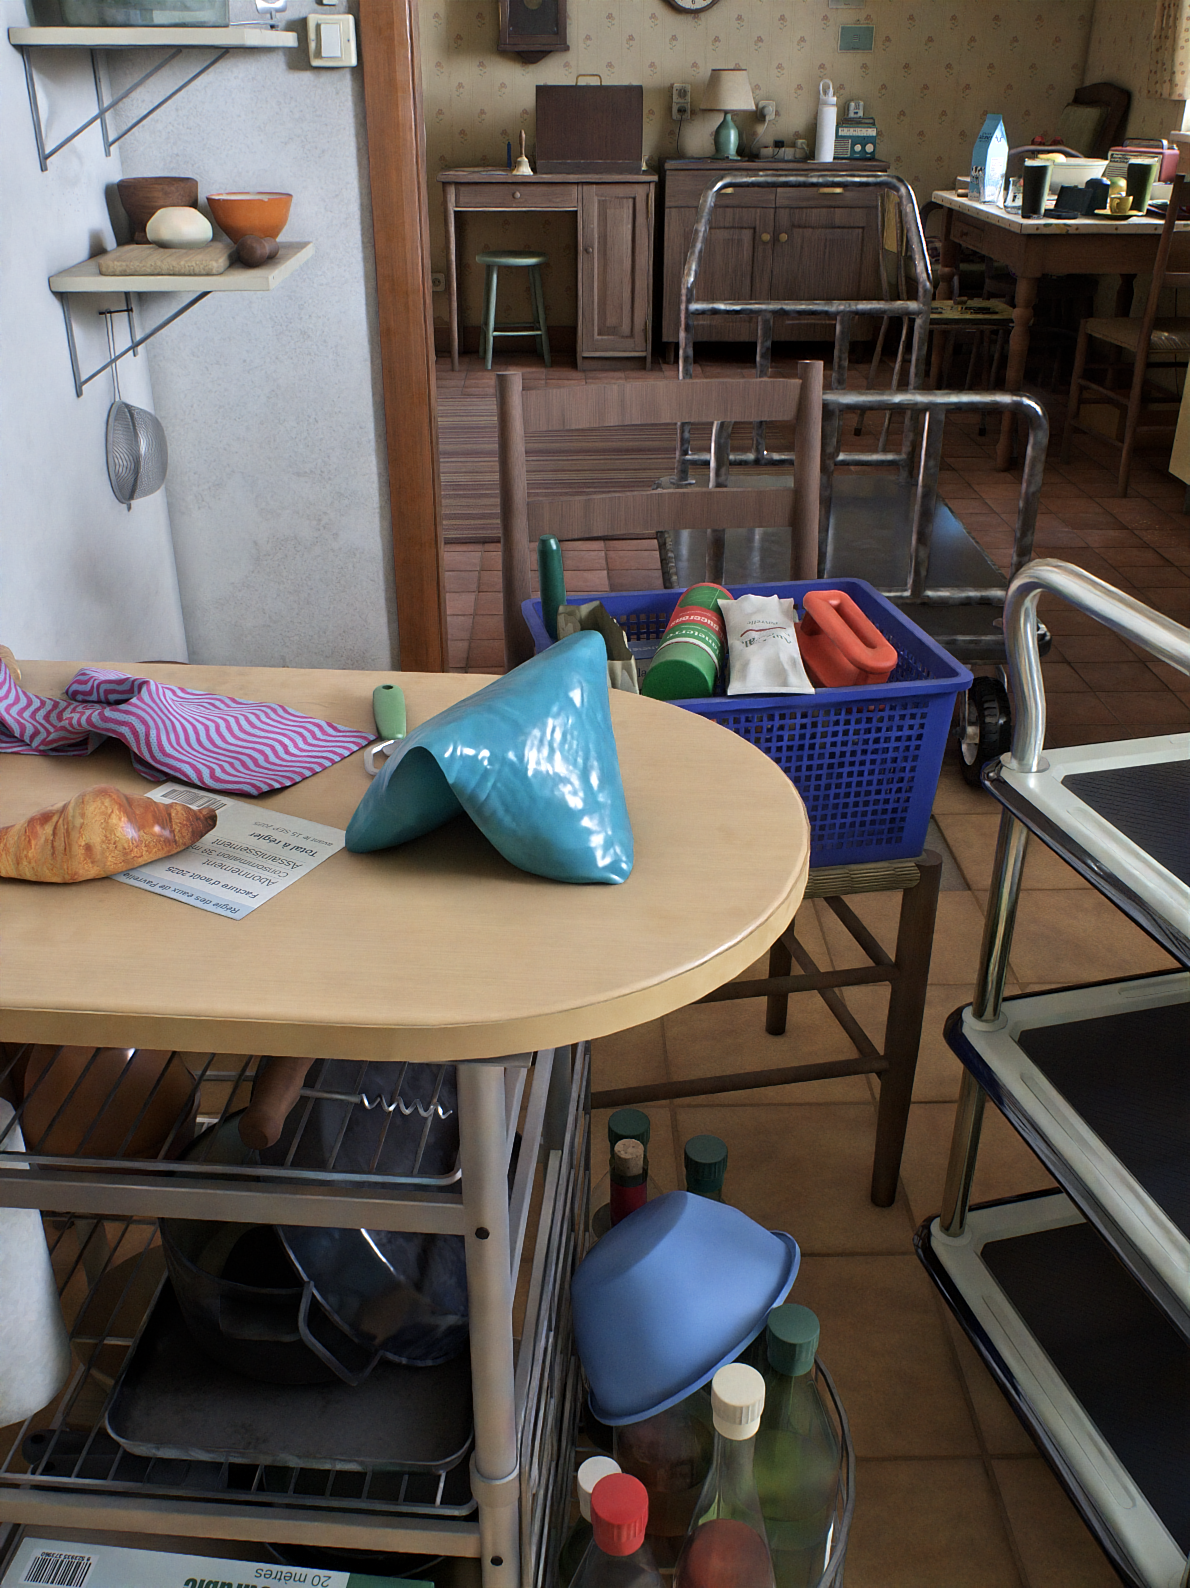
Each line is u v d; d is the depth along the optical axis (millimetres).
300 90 2112
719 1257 1020
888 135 6104
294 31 2077
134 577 2200
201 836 823
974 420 5264
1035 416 2355
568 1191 1091
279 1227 912
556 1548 1077
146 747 910
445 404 5455
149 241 2086
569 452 4800
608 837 805
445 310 6383
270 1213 795
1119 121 5648
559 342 6451
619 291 5929
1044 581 1031
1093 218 4329
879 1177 1646
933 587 2718
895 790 1523
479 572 3712
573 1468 1237
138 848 803
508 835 787
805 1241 1616
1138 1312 1352
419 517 2396
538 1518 920
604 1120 1799
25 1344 955
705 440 4953
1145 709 2935
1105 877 1042
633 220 5812
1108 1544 1142
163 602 2361
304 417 2330
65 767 936
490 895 794
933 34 5933
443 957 740
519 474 1568
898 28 5920
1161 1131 1187
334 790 907
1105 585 979
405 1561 1106
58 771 930
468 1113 744
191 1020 698
